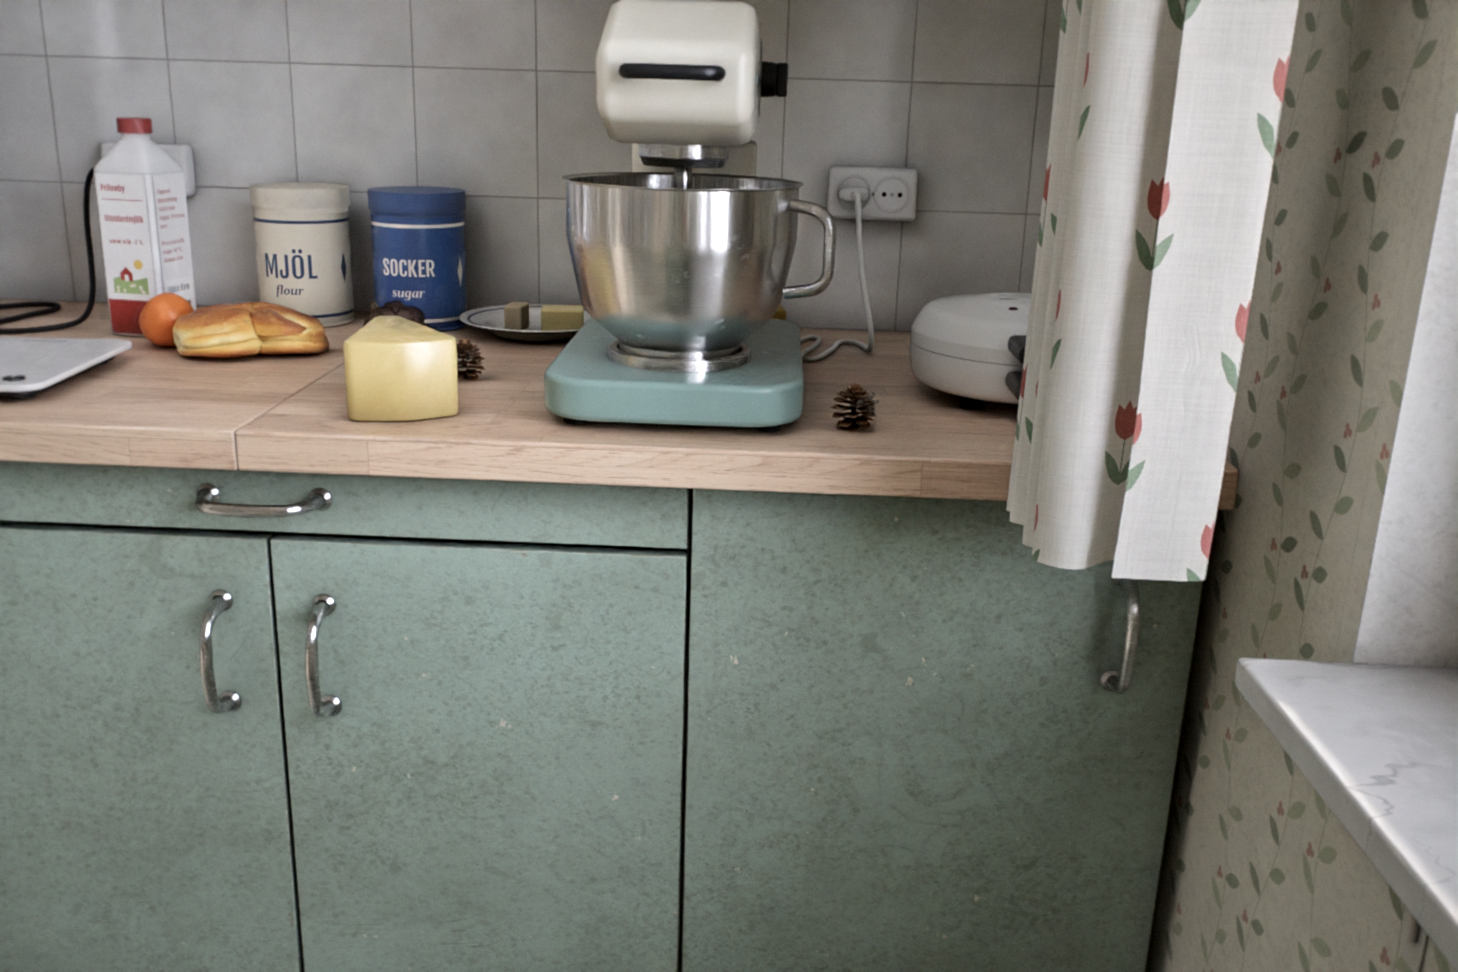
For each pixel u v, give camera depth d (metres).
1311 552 0.947
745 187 1.227
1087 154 0.823
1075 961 1.229
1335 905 0.885
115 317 1.431
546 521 1.121
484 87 1.547
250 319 1.342
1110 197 0.823
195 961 1.271
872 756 1.174
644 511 1.114
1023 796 1.180
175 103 1.568
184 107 1.569
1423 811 0.686
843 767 1.179
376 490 1.119
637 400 1.086
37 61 1.560
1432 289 0.800
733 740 1.175
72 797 1.222
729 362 1.144
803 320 1.613
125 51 1.552
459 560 1.135
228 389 1.207
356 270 1.618
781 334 1.318
